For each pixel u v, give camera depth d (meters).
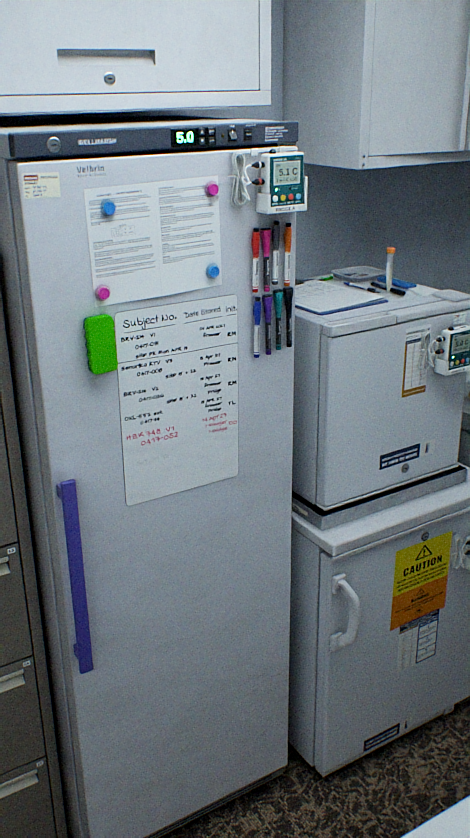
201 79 1.740
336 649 2.132
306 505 2.186
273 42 2.241
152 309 1.612
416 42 2.058
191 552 1.863
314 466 2.071
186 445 1.760
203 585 1.915
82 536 1.694
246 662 2.074
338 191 2.516
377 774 2.363
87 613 1.705
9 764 1.951
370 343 1.973
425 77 2.104
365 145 2.091
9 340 1.651
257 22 1.767
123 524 1.739
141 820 2.054
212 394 1.753
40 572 1.835
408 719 2.433
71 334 1.539
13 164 1.406
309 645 2.209
